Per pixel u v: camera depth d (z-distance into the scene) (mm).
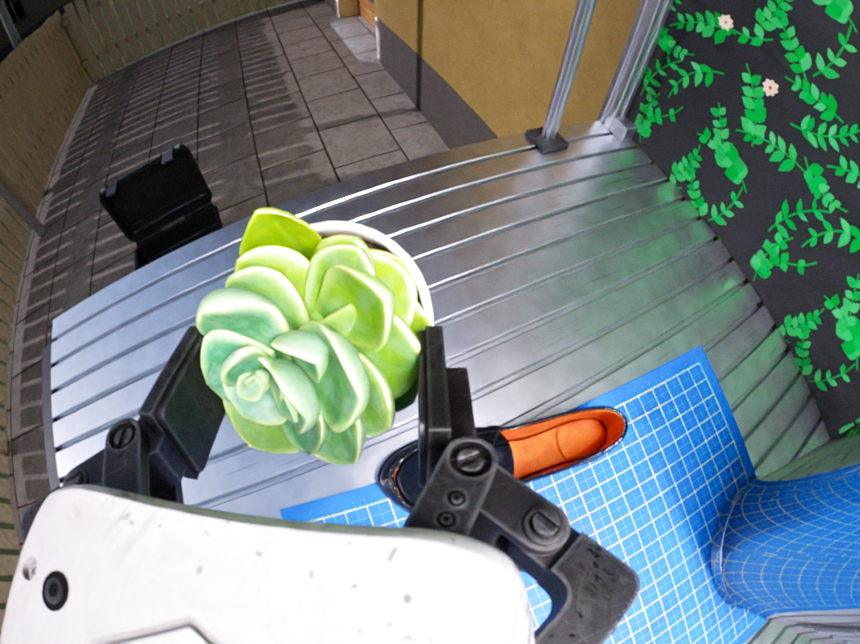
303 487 398
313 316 118
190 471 98
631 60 528
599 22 679
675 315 500
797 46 255
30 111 1524
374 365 106
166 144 1928
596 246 545
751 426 429
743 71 366
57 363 448
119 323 473
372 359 115
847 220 307
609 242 550
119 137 2020
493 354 470
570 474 407
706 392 448
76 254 1574
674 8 407
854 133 240
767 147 397
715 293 521
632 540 372
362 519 384
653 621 325
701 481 398
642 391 449
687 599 332
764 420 432
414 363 108
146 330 470
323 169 1777
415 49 1681
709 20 364
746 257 525
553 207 573
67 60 1954
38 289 1479
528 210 568
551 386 454
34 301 1446
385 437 437
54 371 434
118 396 427
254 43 2516
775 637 282
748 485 372
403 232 545
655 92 554
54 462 377
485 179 594
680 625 318
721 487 392
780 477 298
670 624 320
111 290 497
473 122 1504
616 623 56
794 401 443
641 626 323
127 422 82
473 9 1092
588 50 766
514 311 495
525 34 941
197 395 104
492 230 549
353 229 144
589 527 381
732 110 426
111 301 488
